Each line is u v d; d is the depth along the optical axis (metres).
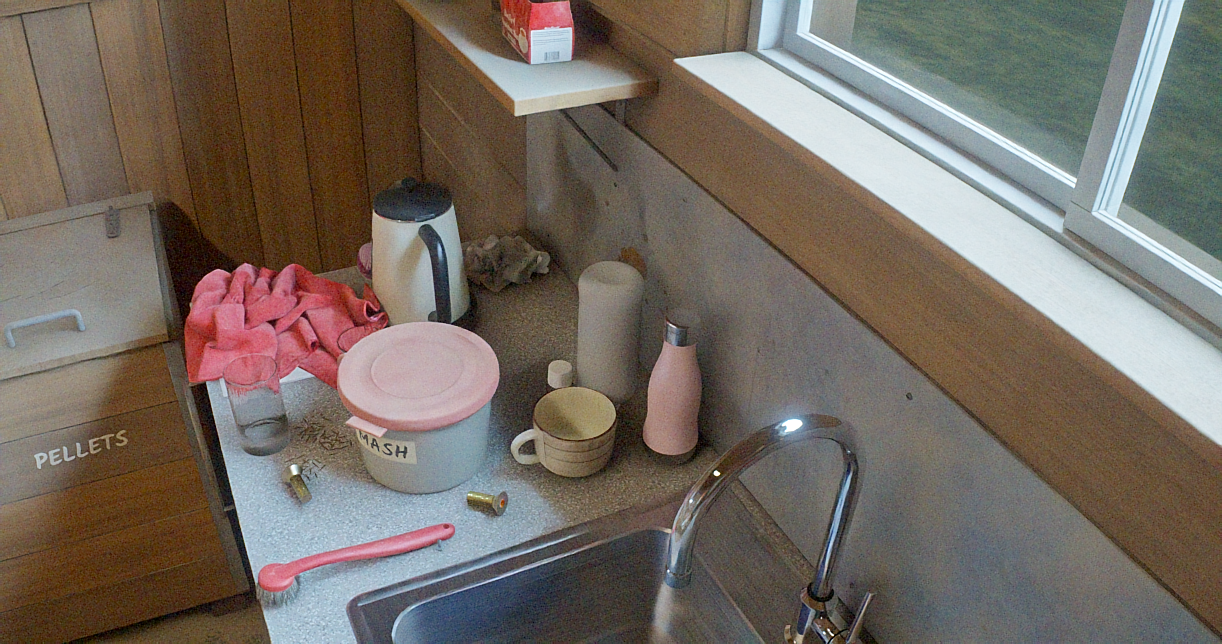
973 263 0.747
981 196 0.845
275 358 1.414
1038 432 0.763
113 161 2.035
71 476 1.697
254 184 2.227
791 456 1.124
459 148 2.077
